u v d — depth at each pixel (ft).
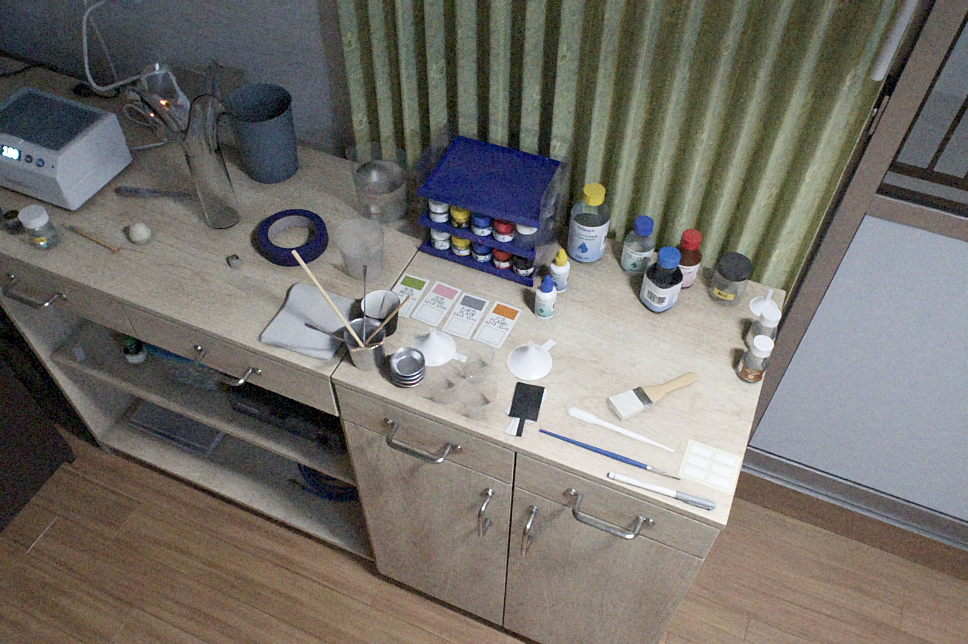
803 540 6.001
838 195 4.417
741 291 4.030
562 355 3.886
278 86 4.514
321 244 4.260
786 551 5.942
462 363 3.800
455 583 5.137
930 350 4.835
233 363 4.103
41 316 5.254
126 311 4.168
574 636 4.966
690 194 4.055
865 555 5.933
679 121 3.906
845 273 4.677
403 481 4.314
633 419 3.655
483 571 4.792
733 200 4.122
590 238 4.129
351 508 5.868
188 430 6.210
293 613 5.579
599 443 3.569
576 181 4.444
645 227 4.014
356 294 4.118
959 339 4.690
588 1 3.654
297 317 3.987
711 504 3.346
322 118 5.035
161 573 5.746
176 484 6.205
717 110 3.740
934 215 4.152
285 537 5.940
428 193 3.946
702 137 3.782
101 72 5.589
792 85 3.428
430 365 3.823
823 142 3.521
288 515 5.823
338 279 4.183
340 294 4.116
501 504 4.036
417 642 5.467
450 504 4.285
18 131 4.609
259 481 5.997
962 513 5.789
